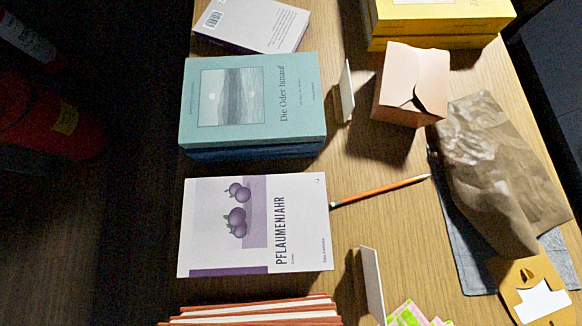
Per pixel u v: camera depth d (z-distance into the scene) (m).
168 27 1.422
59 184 1.132
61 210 1.094
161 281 1.000
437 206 0.345
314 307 0.259
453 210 0.341
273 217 0.288
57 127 0.923
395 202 0.348
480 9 0.372
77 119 1.000
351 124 0.387
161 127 1.220
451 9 0.372
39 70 1.117
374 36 0.399
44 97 0.871
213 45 0.432
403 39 0.403
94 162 1.164
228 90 0.307
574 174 1.100
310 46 0.436
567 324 0.297
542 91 1.221
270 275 0.319
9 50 0.915
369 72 0.417
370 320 0.302
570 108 1.062
